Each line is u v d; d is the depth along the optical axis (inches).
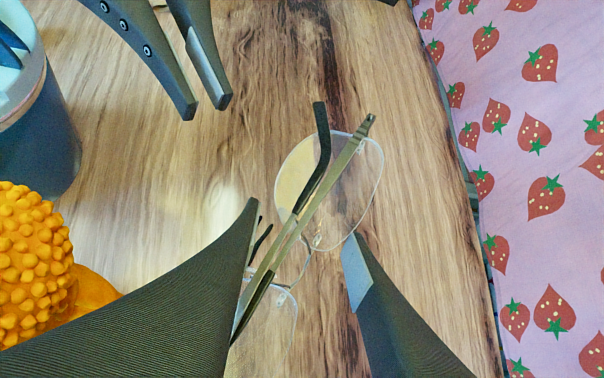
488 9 20.64
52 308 3.94
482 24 21.23
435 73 55.07
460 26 23.03
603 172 13.13
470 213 20.17
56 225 4.03
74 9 14.68
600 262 13.06
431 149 21.03
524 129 17.69
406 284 16.06
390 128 20.17
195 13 4.26
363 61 21.92
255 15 19.60
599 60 13.66
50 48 13.38
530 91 17.18
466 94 22.55
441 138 21.98
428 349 2.62
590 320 12.90
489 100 20.15
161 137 14.01
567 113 15.33
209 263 2.63
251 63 17.80
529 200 16.84
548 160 16.43
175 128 14.45
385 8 26.58
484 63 21.19
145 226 12.30
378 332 2.97
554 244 15.24
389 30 25.18
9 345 3.34
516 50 18.55
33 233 3.67
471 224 19.81
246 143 15.63
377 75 21.89
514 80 18.31
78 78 13.41
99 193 12.02
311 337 13.16
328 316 13.82
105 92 13.71
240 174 14.86
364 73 21.40
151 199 12.80
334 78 19.98
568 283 14.25
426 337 2.78
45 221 3.94
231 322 2.21
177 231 12.75
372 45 23.22
